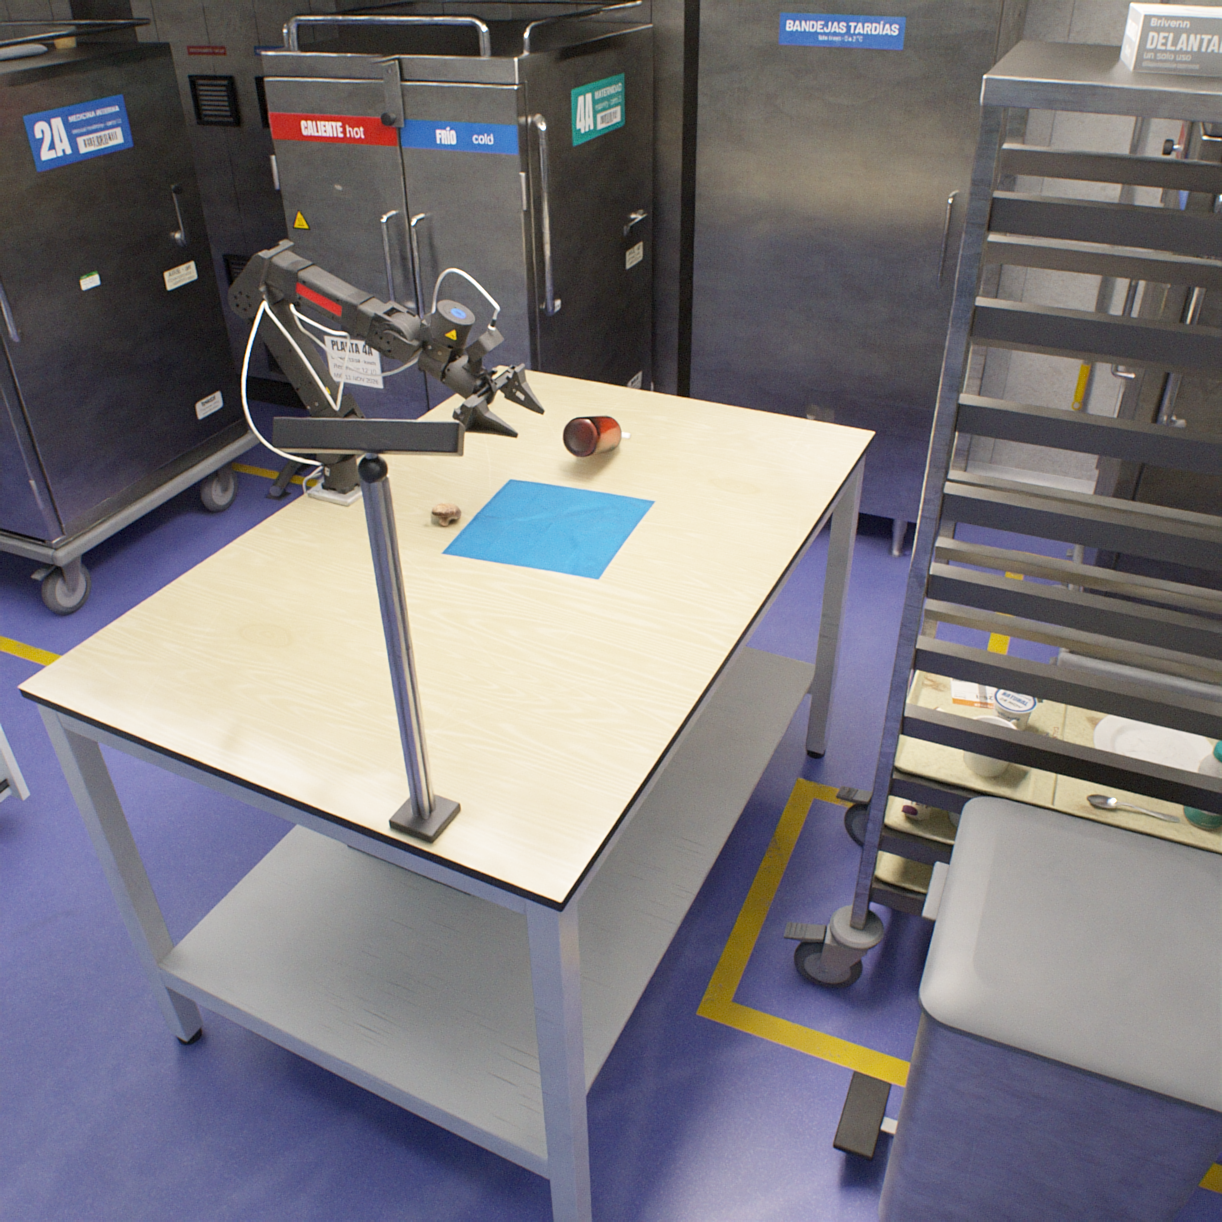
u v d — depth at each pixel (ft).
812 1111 5.748
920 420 9.543
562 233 8.704
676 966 6.567
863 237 8.925
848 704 8.654
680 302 10.858
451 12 10.218
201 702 4.590
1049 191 10.251
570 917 3.874
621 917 5.935
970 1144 4.285
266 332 5.667
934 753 5.604
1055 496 5.390
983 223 3.879
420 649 4.891
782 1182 5.423
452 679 4.701
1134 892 4.332
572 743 4.337
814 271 9.245
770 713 7.386
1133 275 4.780
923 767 5.515
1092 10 9.329
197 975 5.634
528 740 4.356
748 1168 5.490
